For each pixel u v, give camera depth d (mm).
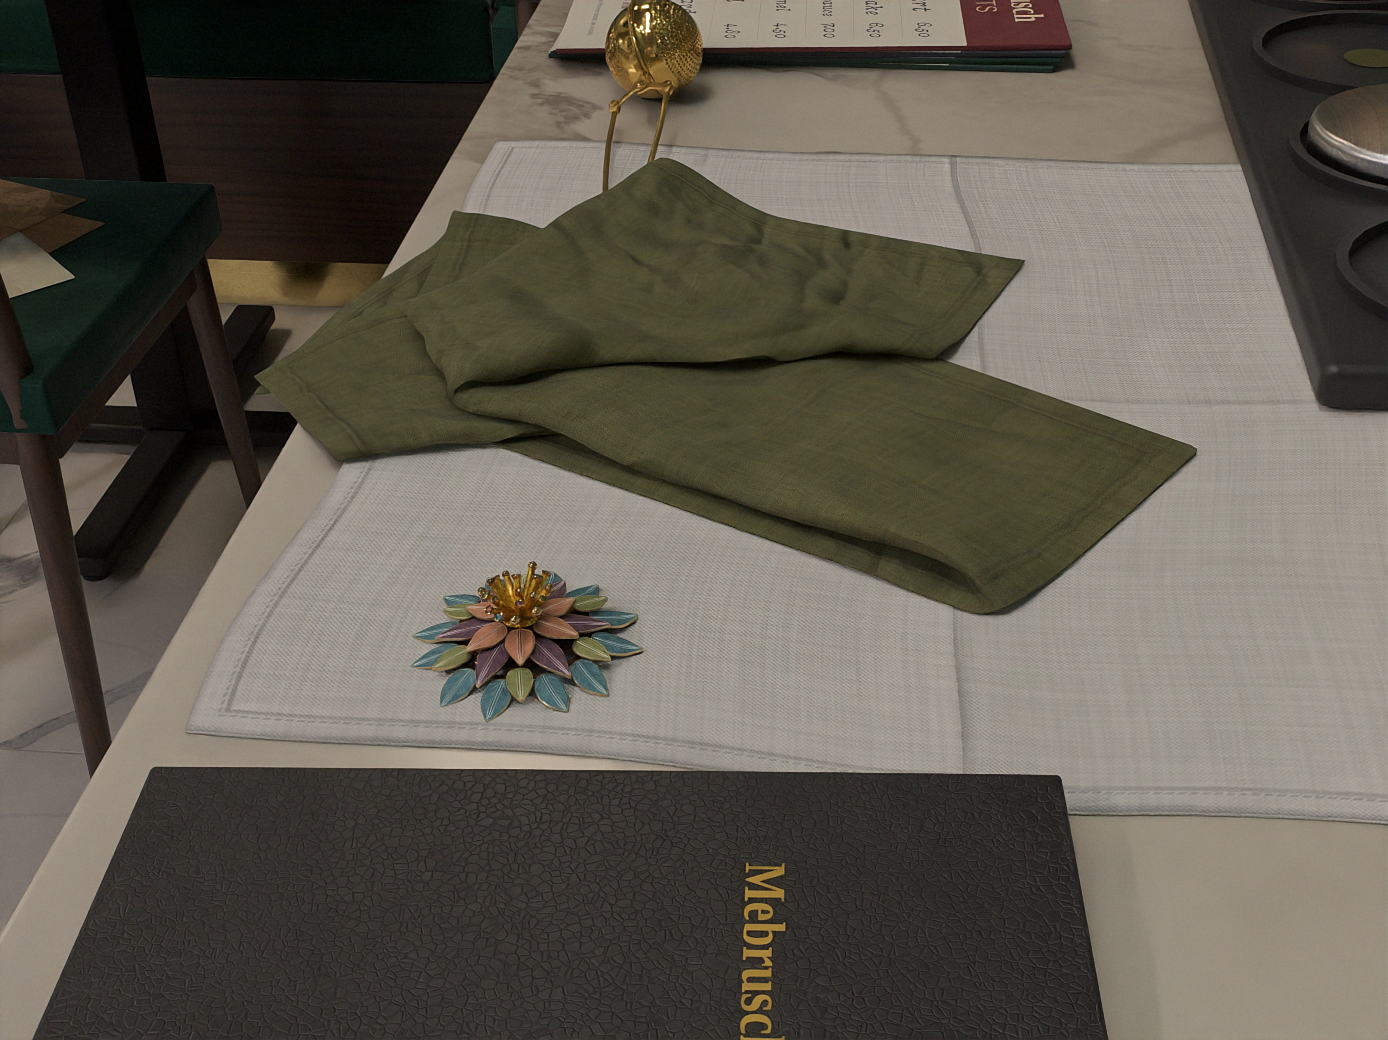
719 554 540
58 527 1653
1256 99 780
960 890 409
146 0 2460
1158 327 648
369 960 398
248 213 2613
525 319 624
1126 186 749
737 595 522
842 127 813
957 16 894
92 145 2146
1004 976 389
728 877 415
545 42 916
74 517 2269
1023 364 629
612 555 541
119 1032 384
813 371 616
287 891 415
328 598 526
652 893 411
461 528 555
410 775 446
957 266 690
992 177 760
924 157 780
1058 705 478
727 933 401
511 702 485
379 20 2431
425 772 447
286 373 646
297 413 615
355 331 659
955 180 759
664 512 559
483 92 2471
